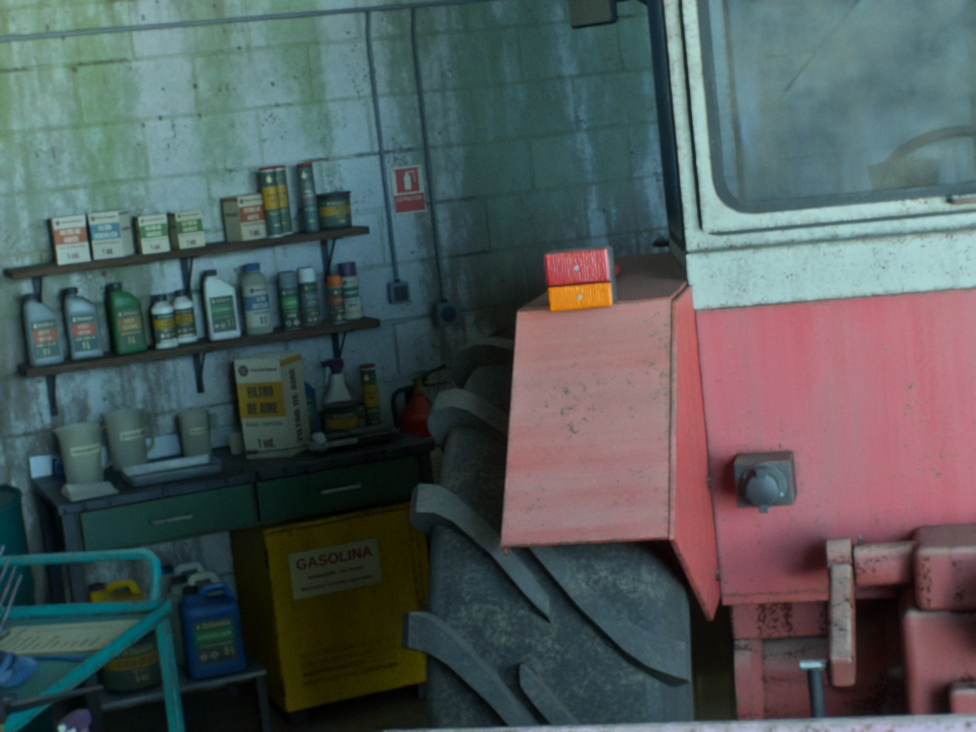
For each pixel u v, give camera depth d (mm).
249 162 6218
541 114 6602
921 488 3137
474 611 2925
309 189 6091
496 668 2887
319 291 6350
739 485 3114
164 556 6229
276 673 5839
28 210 5959
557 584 2890
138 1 6031
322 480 5756
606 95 6690
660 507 2727
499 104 6538
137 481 5602
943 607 2993
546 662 2868
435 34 6428
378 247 6416
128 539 5543
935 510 3138
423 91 6430
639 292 3069
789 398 3162
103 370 6096
